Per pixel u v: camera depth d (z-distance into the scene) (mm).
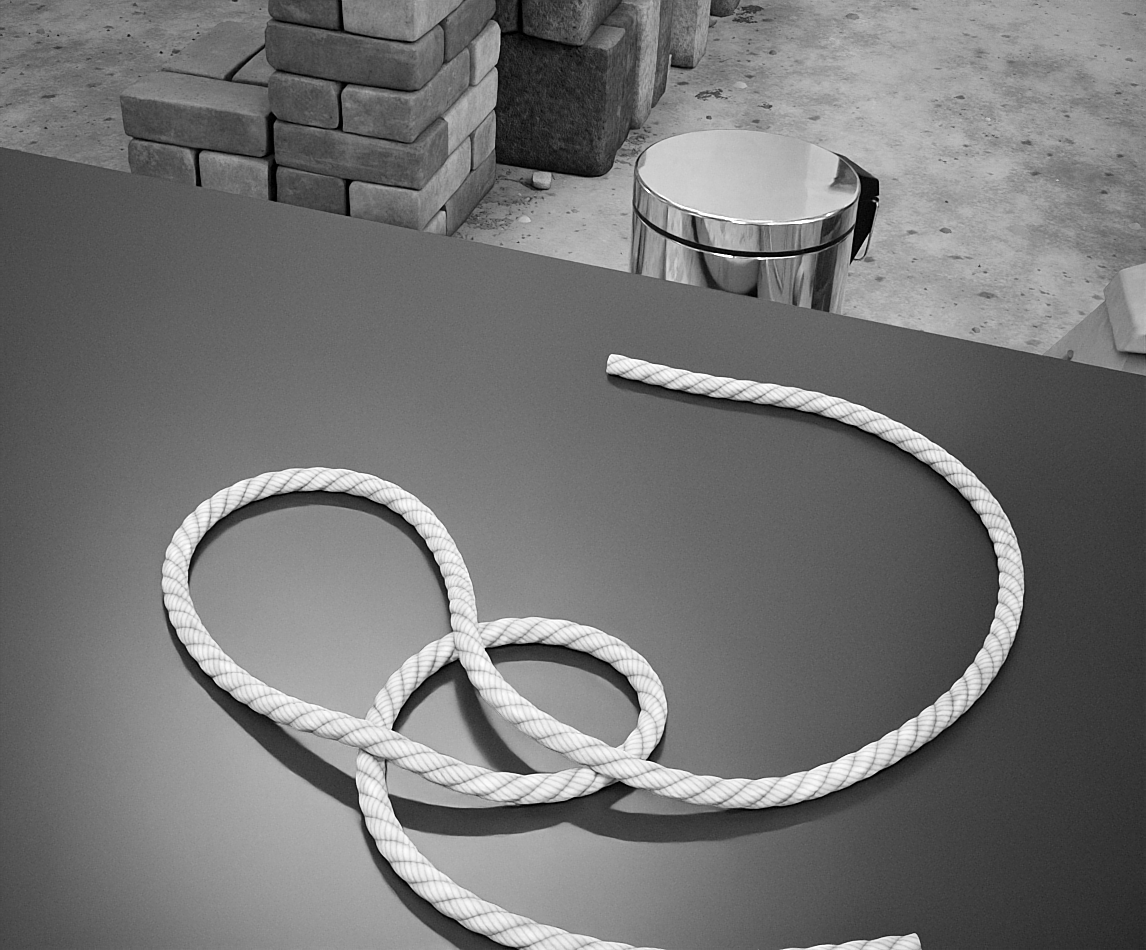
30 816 518
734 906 503
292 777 537
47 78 2929
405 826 522
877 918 502
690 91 3029
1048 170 2823
